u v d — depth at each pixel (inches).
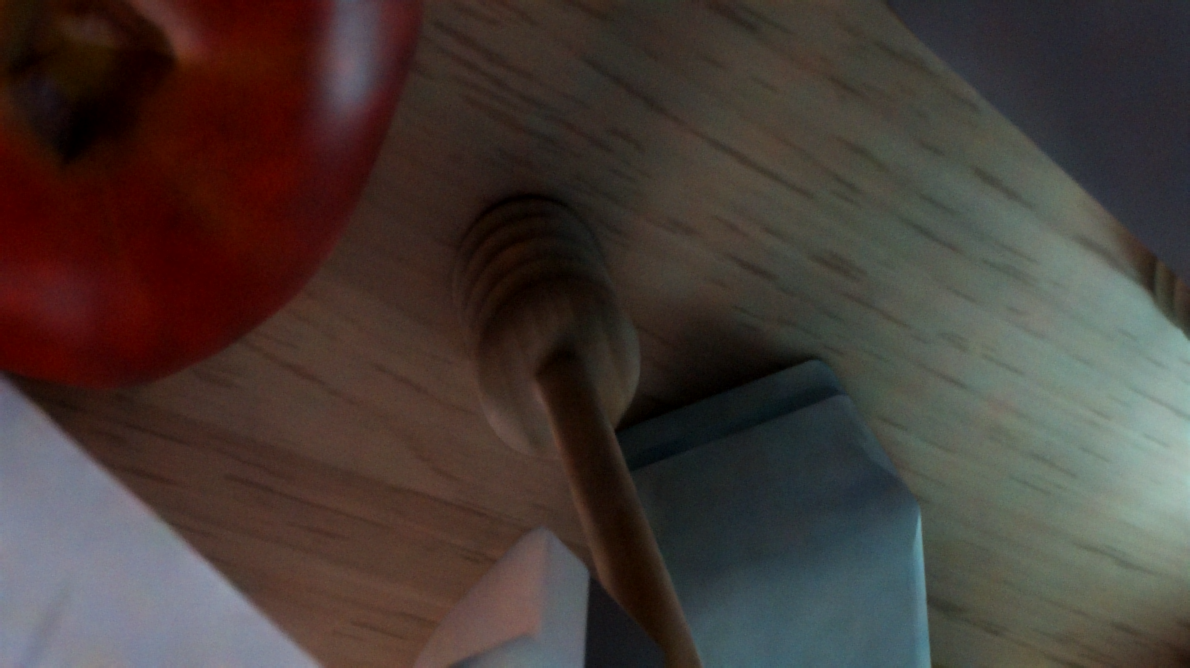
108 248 4.73
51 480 2.37
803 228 7.66
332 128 4.83
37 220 4.62
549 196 7.26
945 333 8.20
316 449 7.73
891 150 7.52
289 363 7.44
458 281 7.28
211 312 5.09
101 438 7.42
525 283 6.64
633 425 8.02
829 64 7.20
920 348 8.22
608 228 7.42
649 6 6.85
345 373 7.54
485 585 4.81
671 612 5.15
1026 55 4.67
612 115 7.10
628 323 6.63
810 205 7.59
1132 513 9.23
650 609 5.16
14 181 4.53
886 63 7.26
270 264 5.06
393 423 7.75
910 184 7.65
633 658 4.61
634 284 7.62
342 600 8.28
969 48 5.30
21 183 4.55
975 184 7.73
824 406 7.68
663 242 7.53
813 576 7.23
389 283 7.32
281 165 4.77
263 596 8.15
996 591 9.33
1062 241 8.04
